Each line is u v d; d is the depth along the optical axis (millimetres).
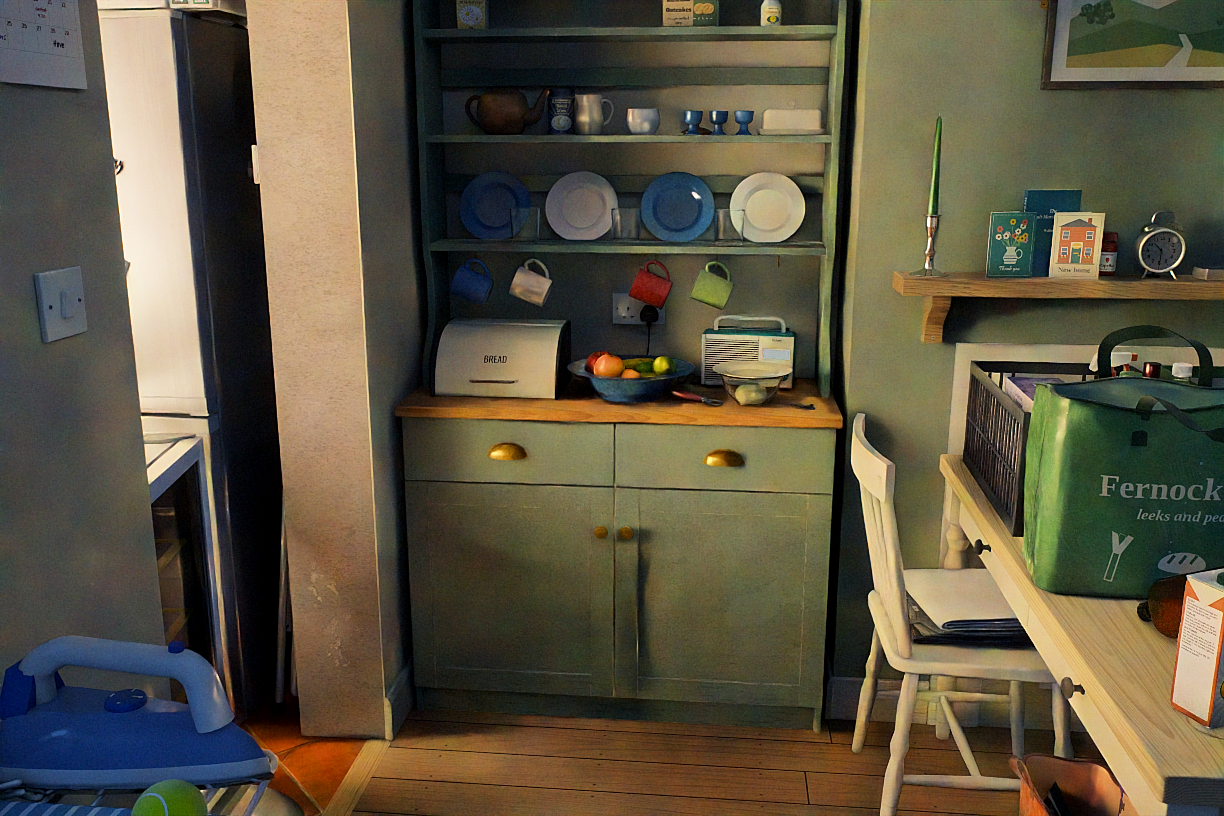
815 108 2838
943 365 2615
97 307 1424
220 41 2533
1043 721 2798
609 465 2653
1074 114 2450
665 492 2655
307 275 2479
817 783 2565
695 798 2505
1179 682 1434
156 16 2310
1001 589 2196
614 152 2919
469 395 2754
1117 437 1735
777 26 2609
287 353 2529
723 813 2449
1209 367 1889
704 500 2649
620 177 2901
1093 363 2416
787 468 2608
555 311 3040
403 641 2869
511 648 2808
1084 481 1760
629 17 2833
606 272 2999
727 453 2602
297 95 2384
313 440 2574
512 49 2883
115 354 1469
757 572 2687
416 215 2889
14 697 1106
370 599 2659
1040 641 1919
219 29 2527
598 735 2772
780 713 2796
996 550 2090
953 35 2437
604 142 2717
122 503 1496
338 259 2462
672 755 2682
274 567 2921
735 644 2740
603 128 2907
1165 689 1500
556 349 2747
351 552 2634
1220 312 2519
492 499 2706
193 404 2513
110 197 1447
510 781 2571
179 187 2394
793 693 2747
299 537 2639
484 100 2751
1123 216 2491
